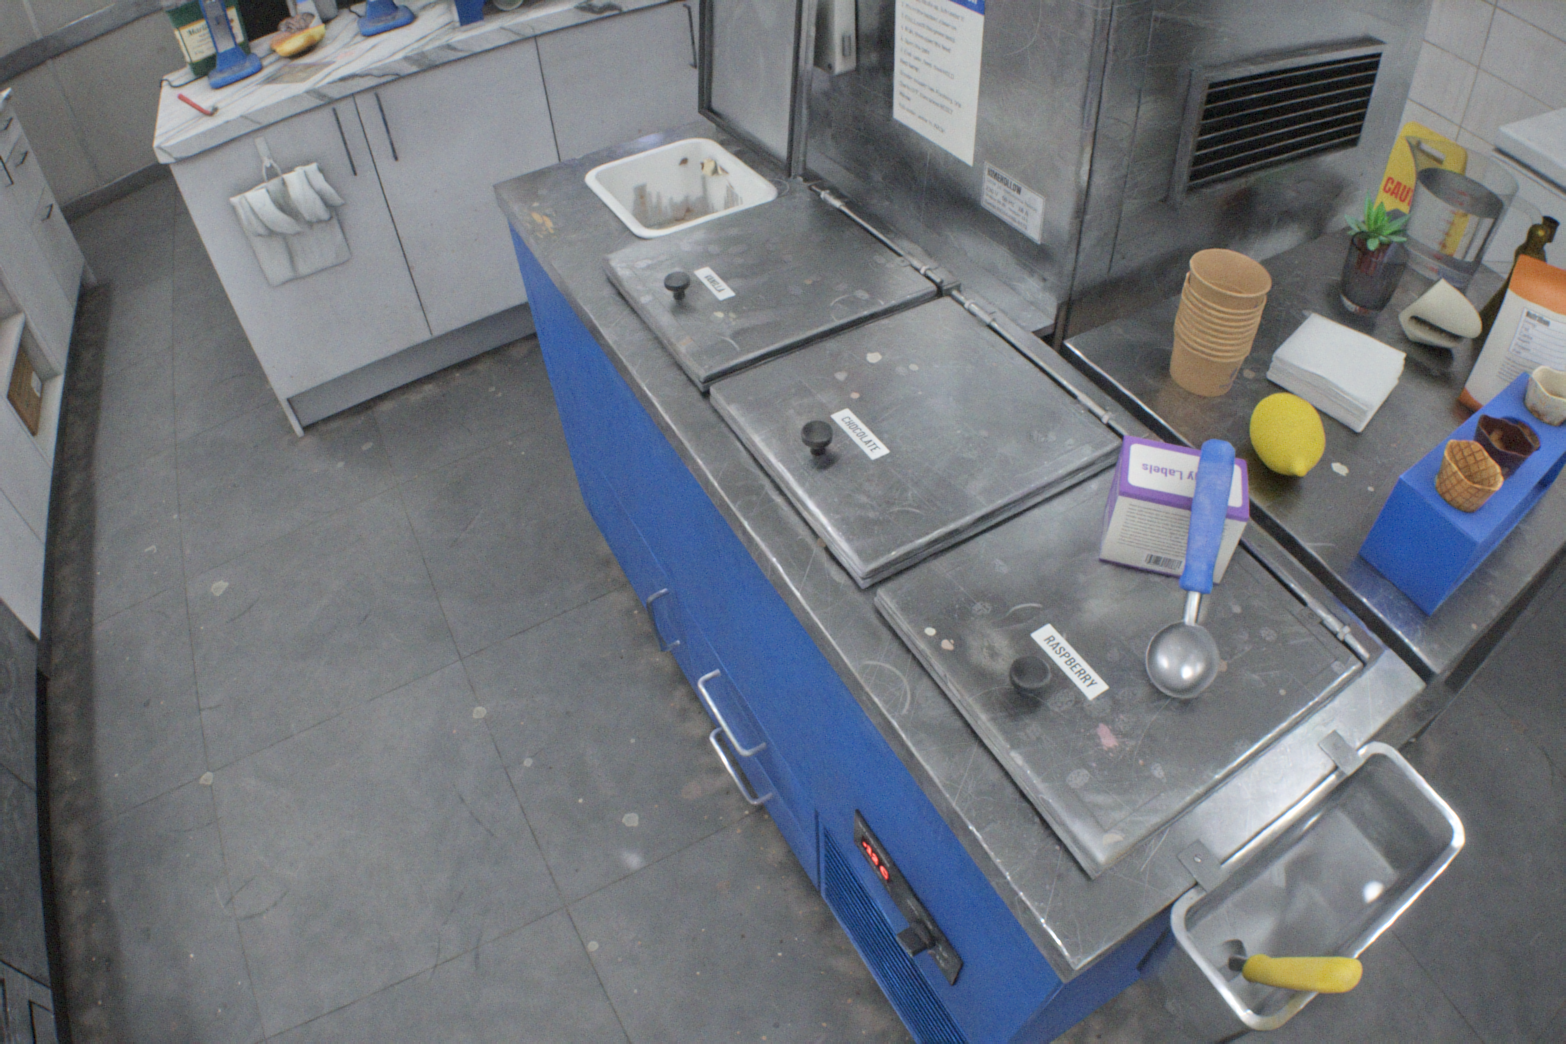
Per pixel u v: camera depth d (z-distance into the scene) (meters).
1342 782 0.681
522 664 1.887
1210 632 0.739
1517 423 0.861
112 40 3.325
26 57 3.124
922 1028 1.146
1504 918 1.336
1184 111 0.947
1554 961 1.259
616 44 2.133
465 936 1.509
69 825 1.656
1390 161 2.230
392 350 2.390
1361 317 1.069
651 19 2.129
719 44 1.326
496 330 2.584
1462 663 1.415
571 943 1.497
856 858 1.076
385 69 1.881
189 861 1.606
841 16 1.151
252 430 2.470
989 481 0.869
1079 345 1.047
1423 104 2.266
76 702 1.870
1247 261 0.914
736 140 1.428
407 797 1.694
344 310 2.242
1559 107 1.857
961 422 0.925
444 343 2.525
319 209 1.956
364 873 1.591
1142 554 0.772
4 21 2.964
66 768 1.750
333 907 1.546
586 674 1.863
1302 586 0.768
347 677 1.887
